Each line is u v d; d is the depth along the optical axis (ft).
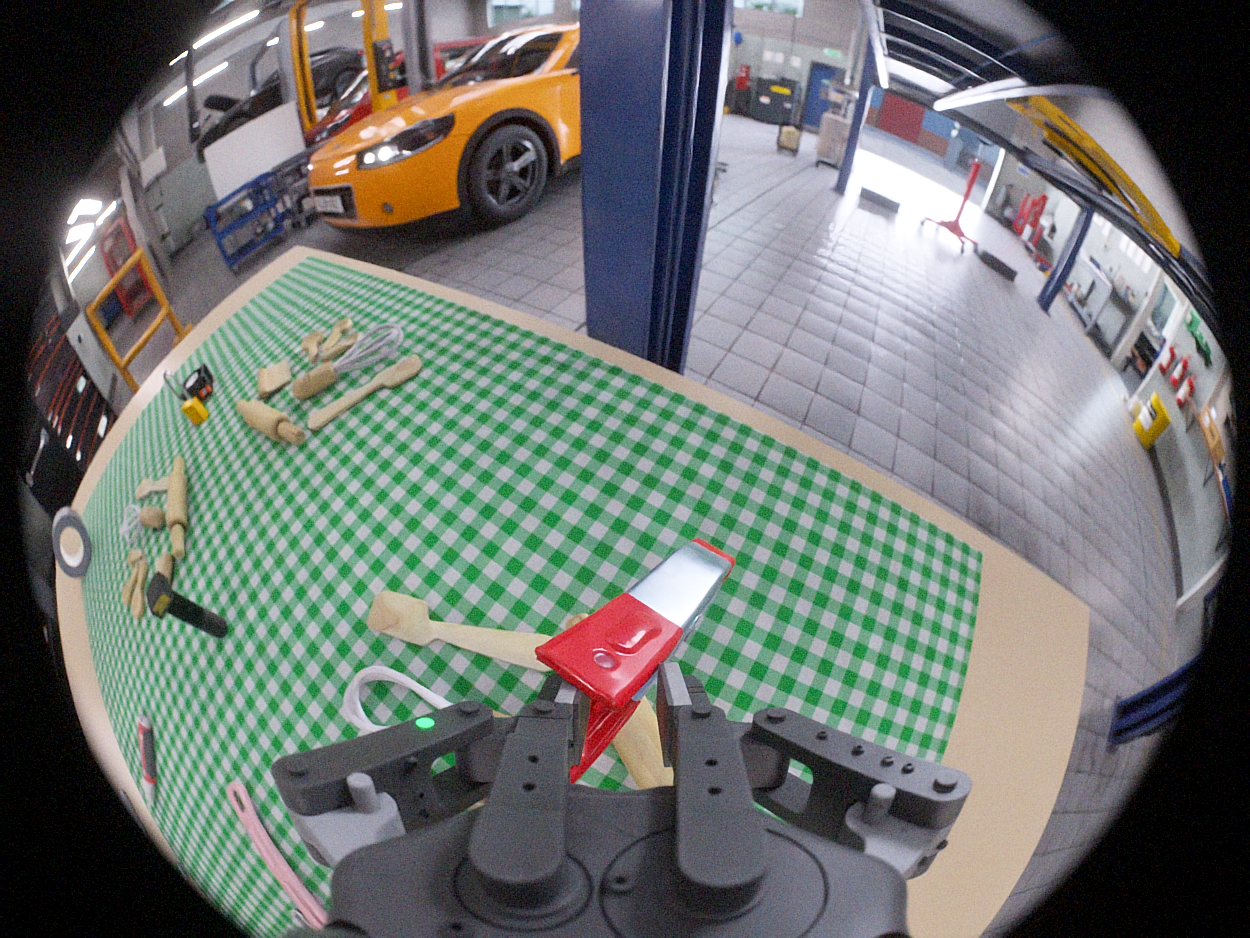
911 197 13.814
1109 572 3.032
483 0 21.994
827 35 15.580
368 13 5.690
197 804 0.347
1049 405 5.265
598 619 0.461
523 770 0.181
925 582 1.017
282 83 9.491
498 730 0.270
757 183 10.458
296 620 0.885
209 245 12.568
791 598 1.011
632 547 1.096
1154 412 4.237
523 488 1.193
